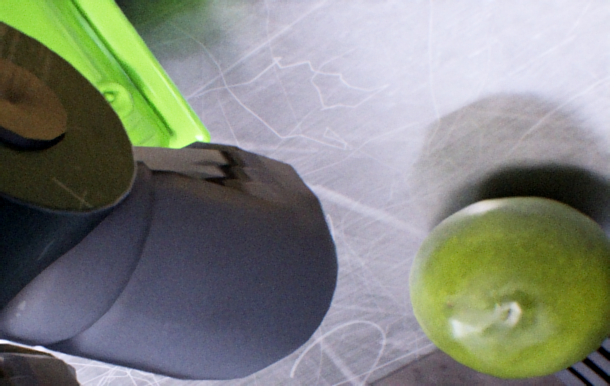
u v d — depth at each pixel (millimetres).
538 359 579
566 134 600
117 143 85
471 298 573
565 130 599
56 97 84
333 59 591
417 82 593
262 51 592
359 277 658
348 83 597
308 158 622
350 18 579
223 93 607
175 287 87
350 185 628
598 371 1807
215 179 91
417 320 603
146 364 92
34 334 87
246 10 582
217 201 88
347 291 664
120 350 90
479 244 574
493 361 581
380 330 676
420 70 589
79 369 712
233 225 89
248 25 586
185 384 711
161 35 593
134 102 541
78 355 91
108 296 86
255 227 90
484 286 571
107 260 85
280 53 592
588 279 571
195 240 87
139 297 87
